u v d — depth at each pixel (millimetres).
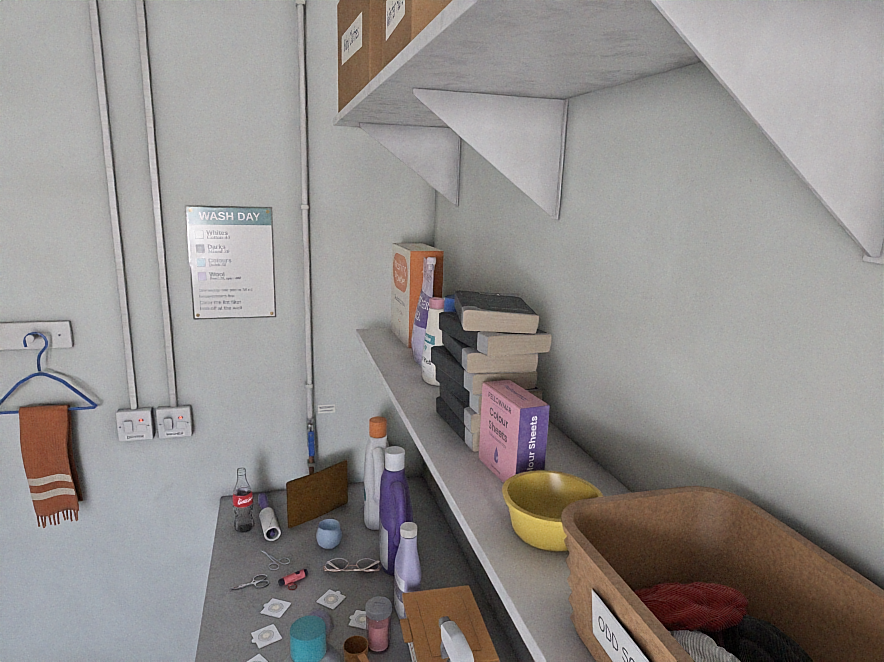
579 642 526
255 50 1486
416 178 1673
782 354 551
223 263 1588
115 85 1424
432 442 926
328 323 1707
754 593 535
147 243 1527
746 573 546
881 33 406
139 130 1460
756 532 539
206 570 1792
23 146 1404
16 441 1559
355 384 1775
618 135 797
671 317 704
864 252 454
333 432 1793
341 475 1689
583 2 447
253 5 1461
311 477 1607
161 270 1537
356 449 1827
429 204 1701
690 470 681
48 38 1366
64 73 1390
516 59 653
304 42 1511
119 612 1750
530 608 567
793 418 542
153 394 1624
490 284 1290
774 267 557
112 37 1399
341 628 1242
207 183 1531
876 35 406
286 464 1778
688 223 669
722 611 484
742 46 380
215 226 1560
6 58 1354
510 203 1166
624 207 790
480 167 1324
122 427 1594
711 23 371
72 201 1459
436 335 1166
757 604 531
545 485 732
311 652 915
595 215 861
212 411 1679
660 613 484
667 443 720
